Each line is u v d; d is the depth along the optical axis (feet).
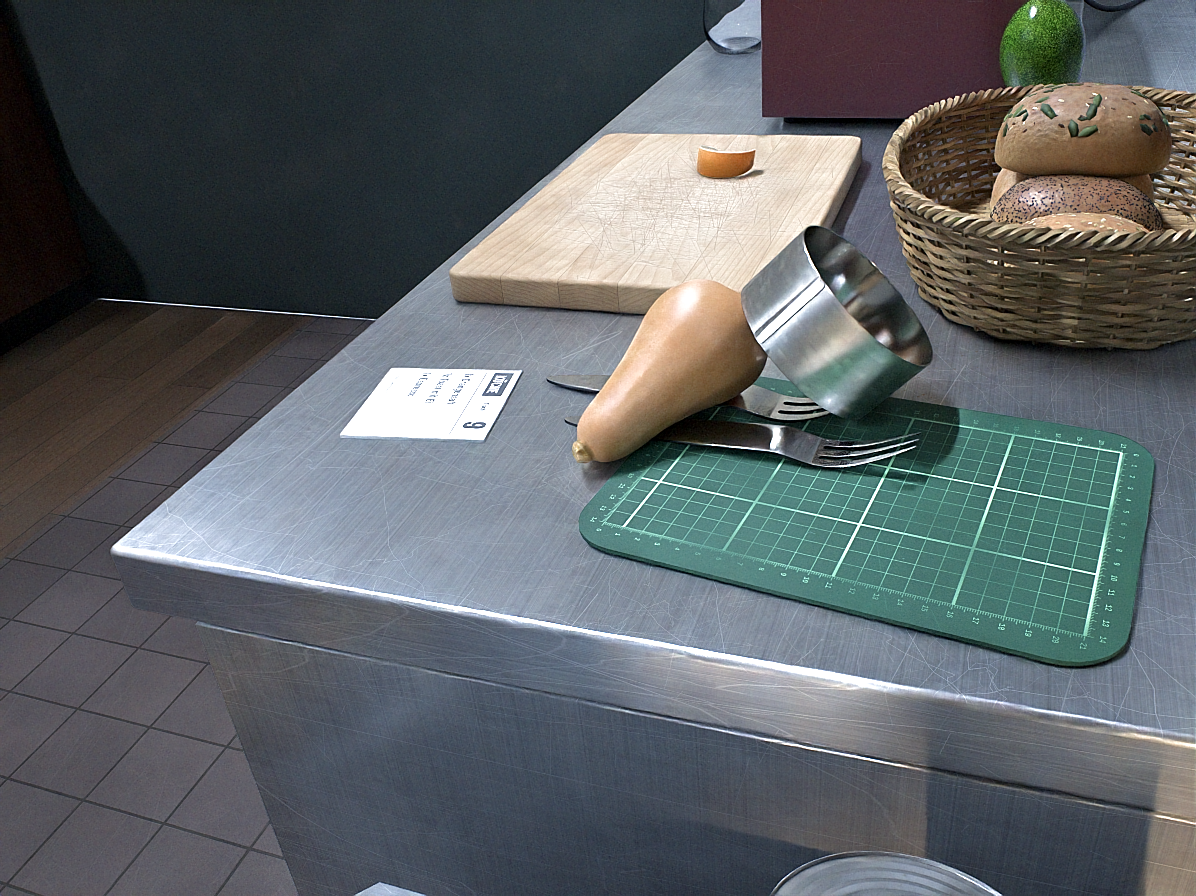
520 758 1.633
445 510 1.727
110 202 10.074
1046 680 1.296
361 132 8.741
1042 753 1.279
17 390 9.128
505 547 1.627
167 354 9.481
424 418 1.979
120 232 10.230
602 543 1.598
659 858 1.646
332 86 8.608
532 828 1.719
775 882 1.580
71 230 10.307
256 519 1.754
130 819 5.002
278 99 8.846
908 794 1.391
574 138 8.131
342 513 1.746
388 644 1.597
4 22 9.358
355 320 9.746
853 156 2.882
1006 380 1.923
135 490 7.544
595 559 1.582
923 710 1.307
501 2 7.767
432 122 8.471
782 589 1.471
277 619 1.659
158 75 9.129
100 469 7.842
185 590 1.703
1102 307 1.902
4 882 4.751
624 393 1.755
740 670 1.377
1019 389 1.892
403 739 1.712
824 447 1.760
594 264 2.377
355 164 8.922
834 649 1.376
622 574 1.546
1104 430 1.755
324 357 9.134
